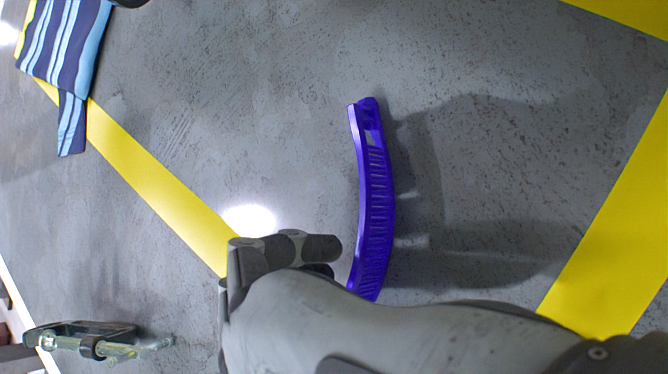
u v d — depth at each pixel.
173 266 0.308
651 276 0.148
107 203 0.363
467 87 0.189
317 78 0.236
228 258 0.154
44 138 0.447
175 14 0.311
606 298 0.157
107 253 0.363
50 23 0.428
